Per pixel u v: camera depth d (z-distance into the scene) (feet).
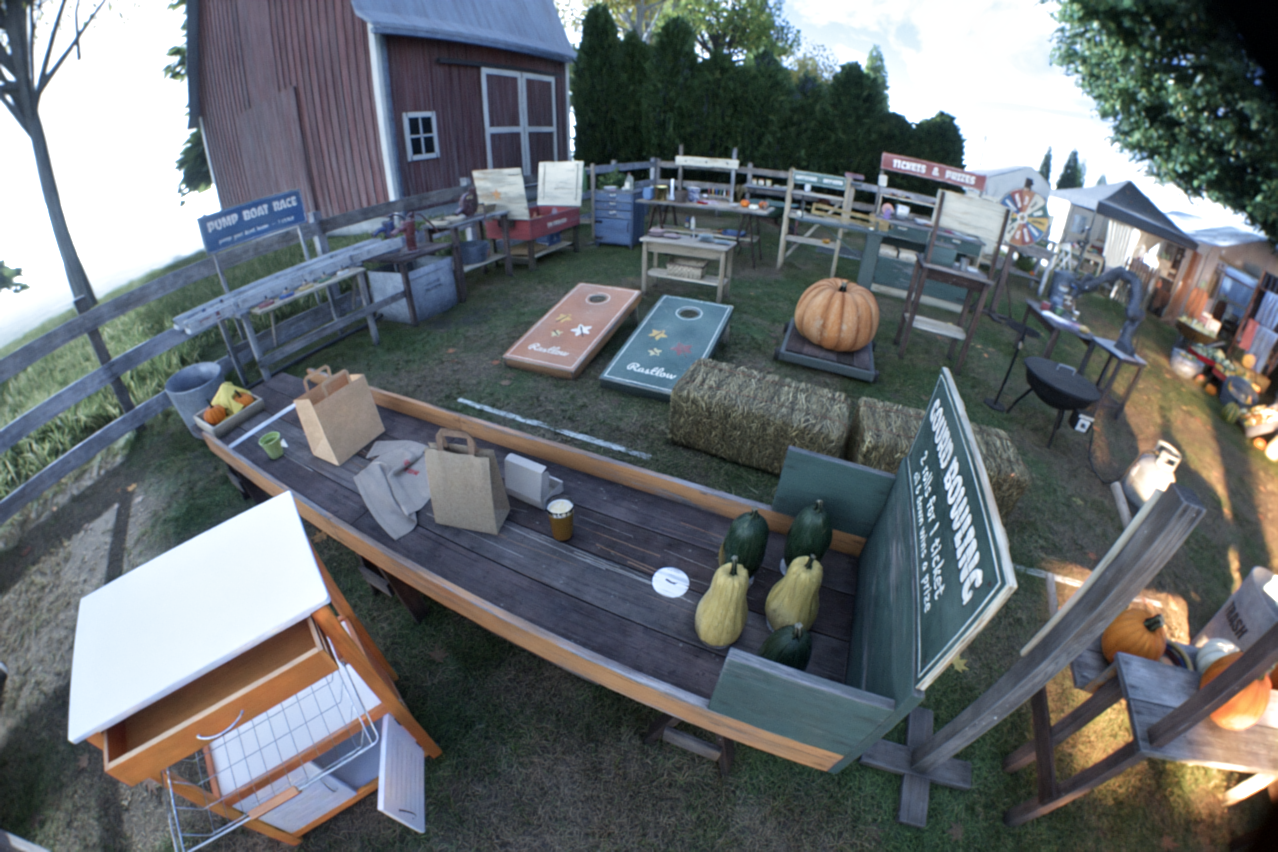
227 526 2.768
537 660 4.877
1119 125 18.565
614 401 9.407
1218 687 1.328
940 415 2.737
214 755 2.620
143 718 1.823
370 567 5.172
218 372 8.368
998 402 9.536
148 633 1.991
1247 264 15.221
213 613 2.180
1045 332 14.540
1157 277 19.962
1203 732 1.596
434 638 5.096
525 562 4.142
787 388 7.522
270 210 9.641
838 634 3.435
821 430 6.587
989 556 1.598
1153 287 20.474
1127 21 9.154
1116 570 1.822
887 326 13.299
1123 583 1.742
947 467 2.395
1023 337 8.318
